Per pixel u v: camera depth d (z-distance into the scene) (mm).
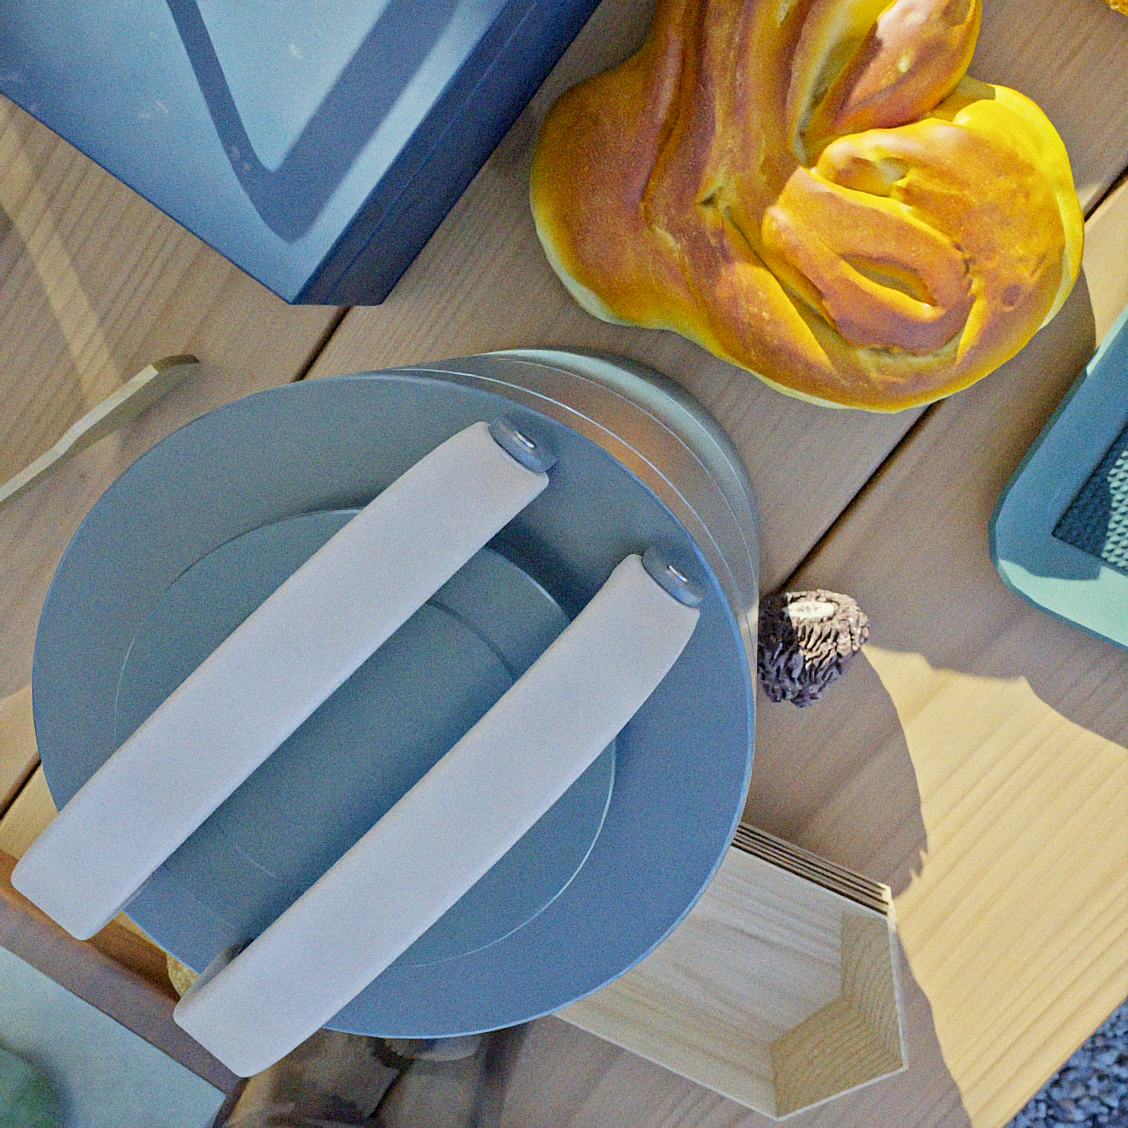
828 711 458
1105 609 427
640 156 388
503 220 441
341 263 379
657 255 393
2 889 486
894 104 376
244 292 457
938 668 450
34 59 365
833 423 439
